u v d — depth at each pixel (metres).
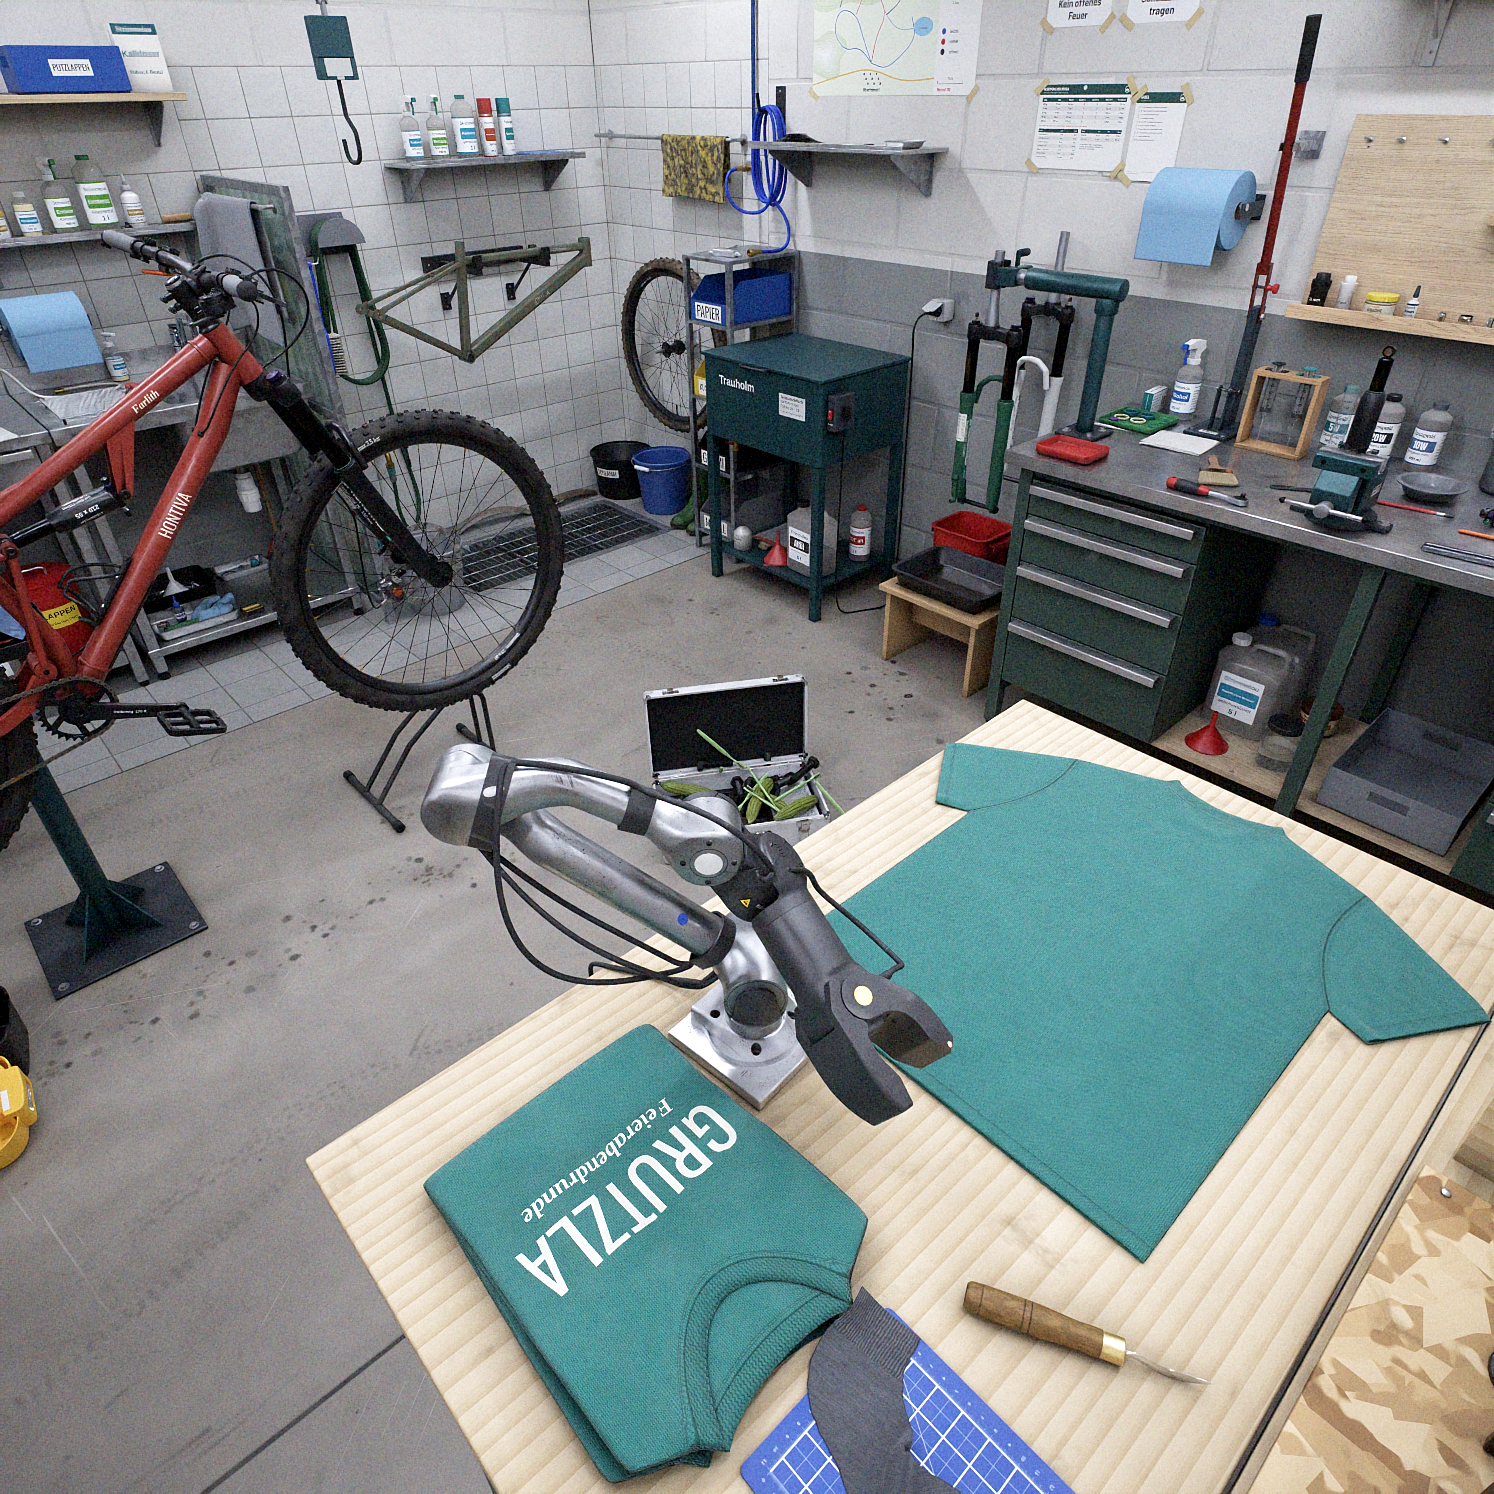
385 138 3.734
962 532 3.641
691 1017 1.060
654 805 0.861
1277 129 2.451
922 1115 0.987
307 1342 1.613
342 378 3.989
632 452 4.993
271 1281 1.696
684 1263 0.832
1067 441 2.646
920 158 3.136
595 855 0.899
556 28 3.998
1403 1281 0.828
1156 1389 0.778
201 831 2.731
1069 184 2.885
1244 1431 0.753
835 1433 0.751
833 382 3.255
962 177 3.126
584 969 2.286
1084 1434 0.753
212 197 3.200
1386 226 2.333
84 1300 1.674
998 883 1.263
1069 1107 0.987
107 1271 1.714
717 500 3.905
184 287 1.715
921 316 3.274
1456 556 1.998
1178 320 2.810
